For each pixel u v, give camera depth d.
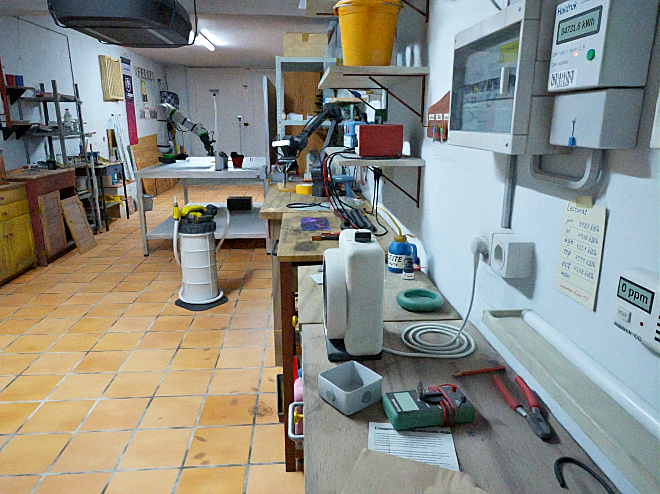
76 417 2.204
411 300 1.224
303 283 1.442
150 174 4.606
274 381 2.512
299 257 1.638
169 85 10.456
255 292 3.814
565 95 0.662
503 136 0.752
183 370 2.623
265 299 3.664
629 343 0.616
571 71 0.626
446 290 1.379
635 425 0.568
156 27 3.228
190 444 2.024
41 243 4.411
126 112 7.998
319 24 5.981
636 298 0.552
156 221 6.490
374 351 0.940
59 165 4.857
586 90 0.650
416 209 1.714
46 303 3.575
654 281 0.531
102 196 5.782
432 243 1.516
